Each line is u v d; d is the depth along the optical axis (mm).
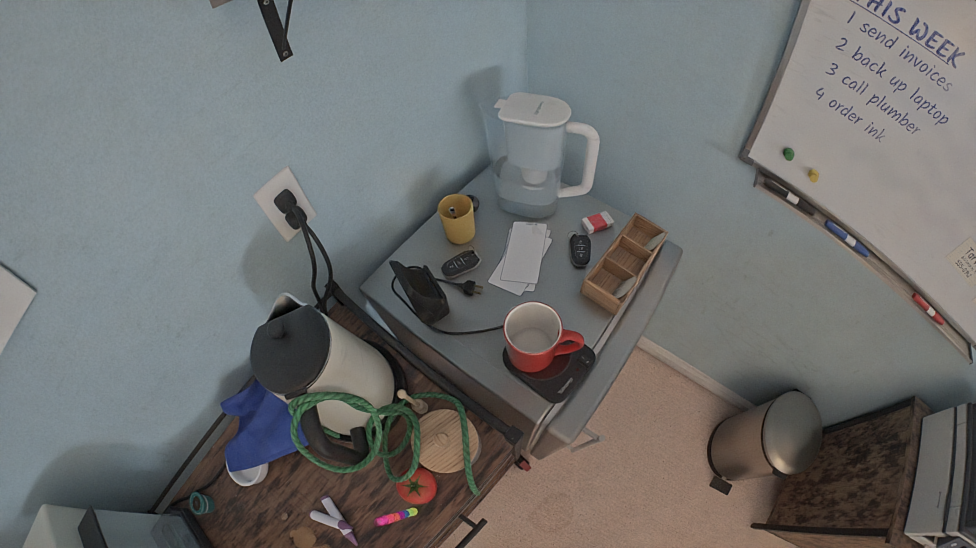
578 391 550
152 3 162
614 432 1239
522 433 448
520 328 572
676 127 665
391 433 505
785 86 413
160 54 206
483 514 1100
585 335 597
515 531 1056
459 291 660
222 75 288
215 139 328
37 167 130
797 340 781
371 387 445
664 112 658
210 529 379
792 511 740
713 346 1095
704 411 1233
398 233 758
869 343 565
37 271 158
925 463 325
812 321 700
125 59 173
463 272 671
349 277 694
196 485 425
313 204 529
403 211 734
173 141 277
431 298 576
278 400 500
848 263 524
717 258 838
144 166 255
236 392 540
